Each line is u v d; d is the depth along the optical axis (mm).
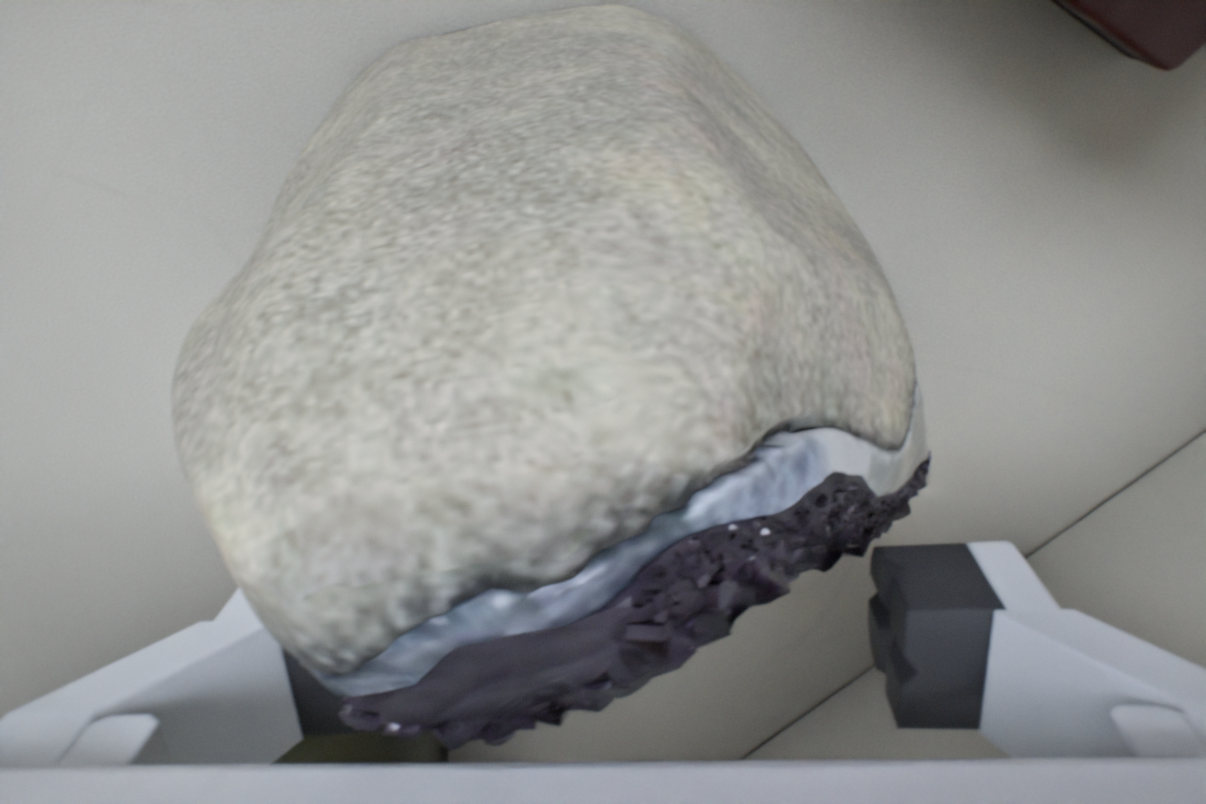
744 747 309
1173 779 68
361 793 70
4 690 268
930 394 229
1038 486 249
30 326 201
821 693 295
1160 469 244
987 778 69
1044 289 214
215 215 190
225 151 182
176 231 191
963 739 249
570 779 71
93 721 89
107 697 92
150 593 250
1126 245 209
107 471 225
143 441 221
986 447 240
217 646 101
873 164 193
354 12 169
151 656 99
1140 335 223
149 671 97
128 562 243
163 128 179
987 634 104
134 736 87
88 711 90
